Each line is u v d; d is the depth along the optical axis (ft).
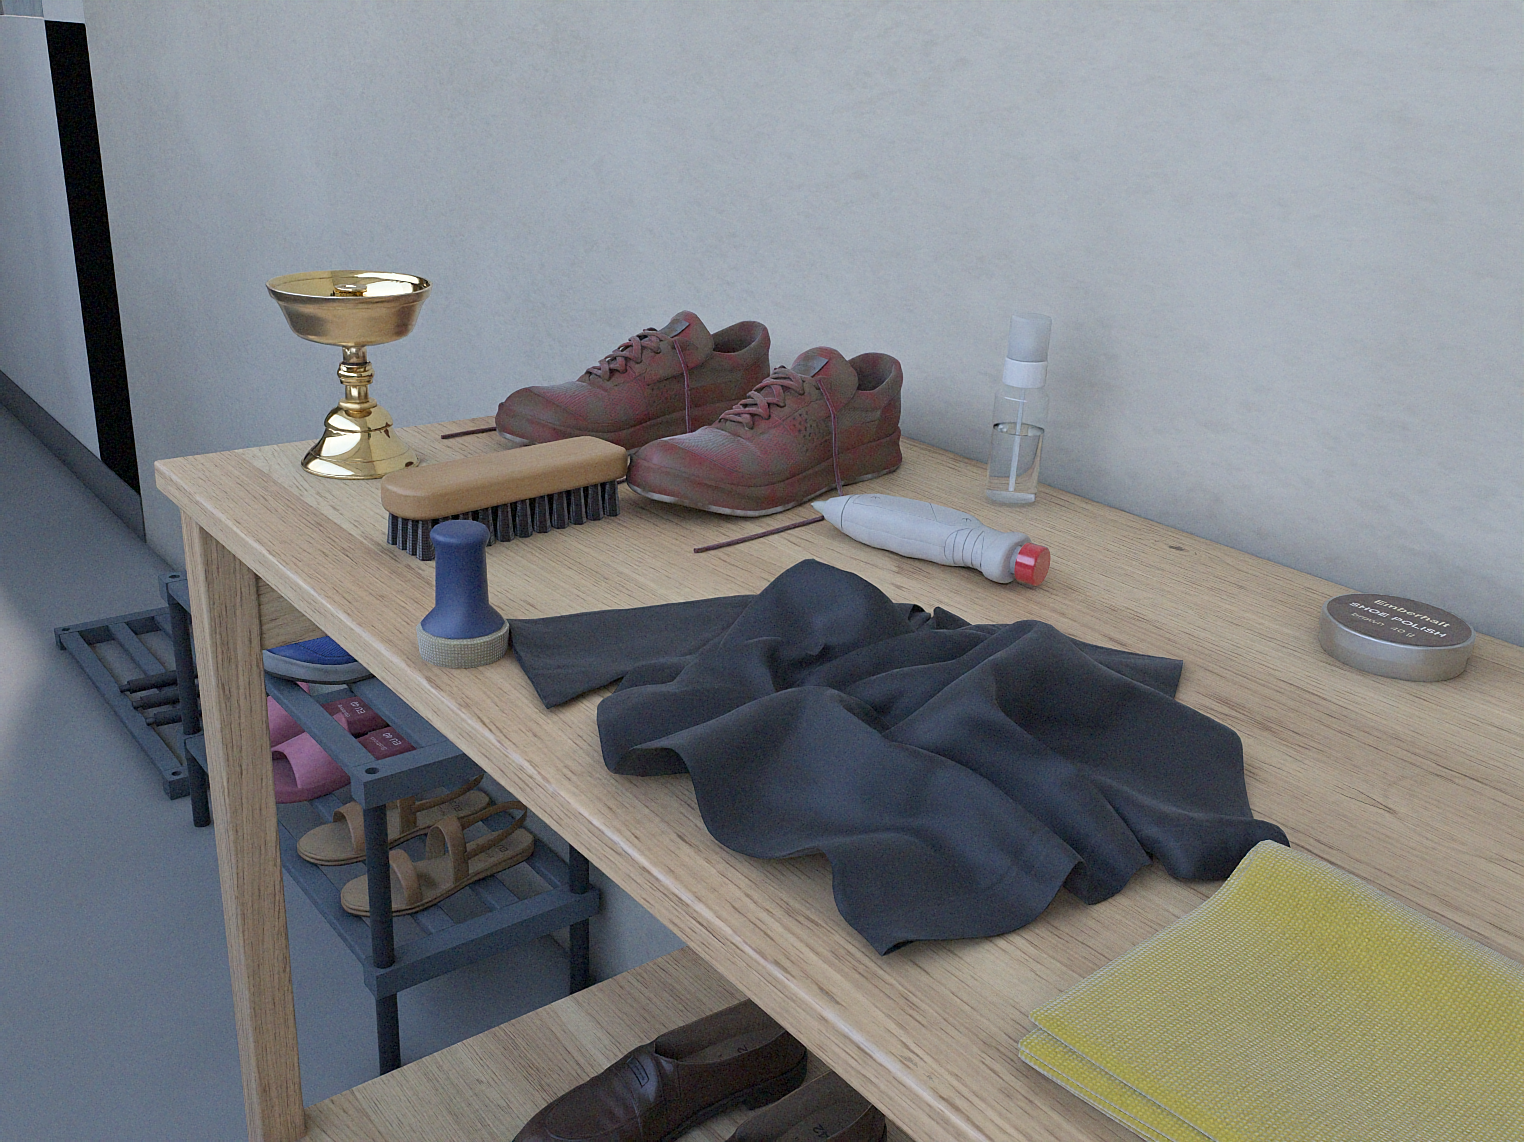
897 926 1.461
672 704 1.802
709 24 3.701
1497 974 1.363
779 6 3.473
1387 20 2.314
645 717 1.788
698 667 1.880
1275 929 1.441
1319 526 2.584
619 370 3.116
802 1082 3.787
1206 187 2.635
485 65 4.665
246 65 6.357
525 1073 3.784
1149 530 2.794
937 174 3.165
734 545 2.596
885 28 3.206
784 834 1.625
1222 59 2.560
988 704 1.674
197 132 7.054
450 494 2.428
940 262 3.209
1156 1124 1.192
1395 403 2.426
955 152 3.110
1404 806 1.792
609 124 4.157
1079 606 2.390
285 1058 3.421
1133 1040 1.277
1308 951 1.416
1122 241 2.807
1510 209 2.219
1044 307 2.995
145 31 7.399
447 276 5.177
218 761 3.086
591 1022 3.992
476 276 4.998
